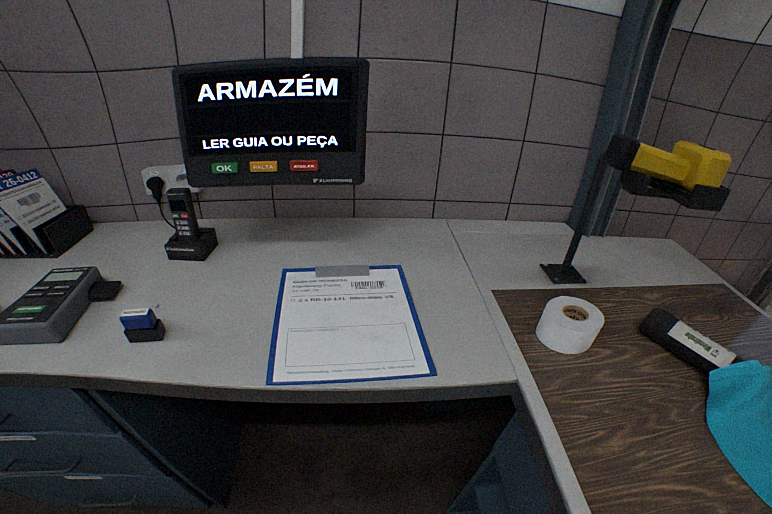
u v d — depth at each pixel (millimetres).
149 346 514
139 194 863
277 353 529
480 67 755
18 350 463
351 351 545
